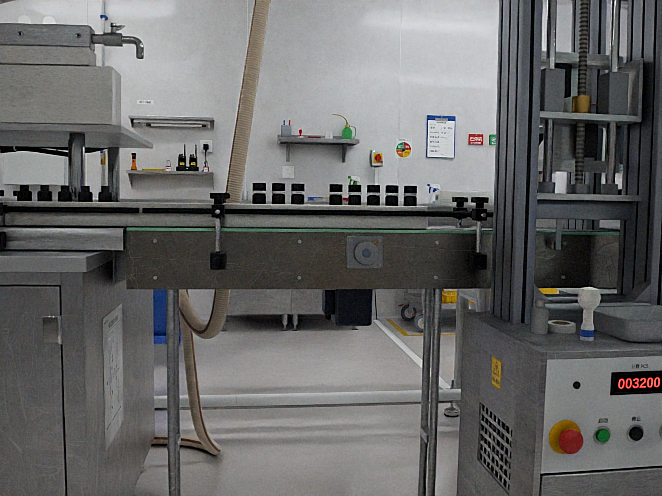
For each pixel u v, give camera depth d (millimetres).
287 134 4603
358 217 1383
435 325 1409
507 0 1241
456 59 4848
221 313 1527
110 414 1431
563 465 1010
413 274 1389
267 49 4660
